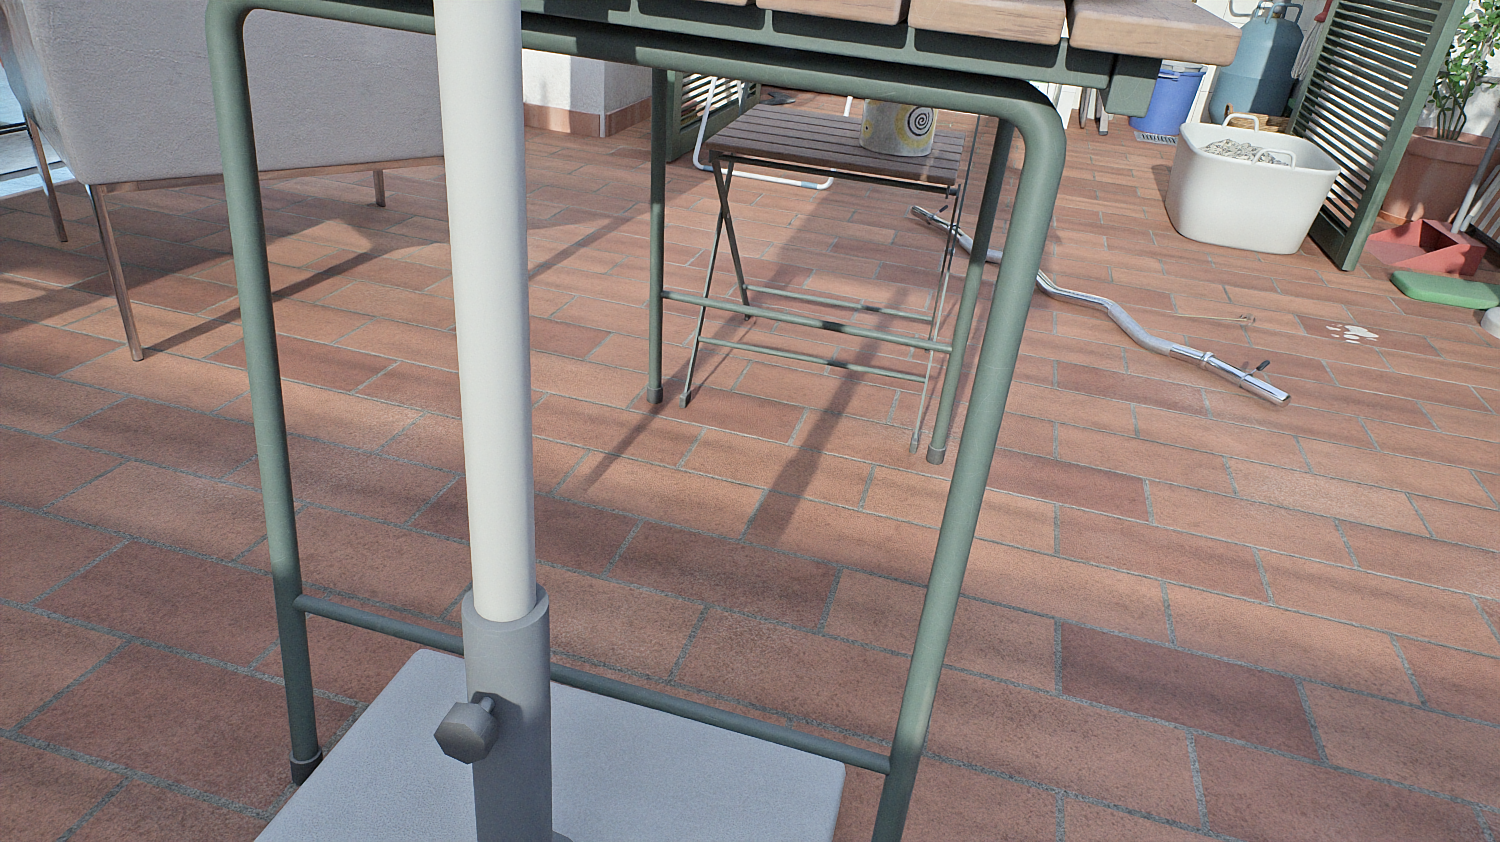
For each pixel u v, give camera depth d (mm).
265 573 1141
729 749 888
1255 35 4039
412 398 1543
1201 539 1393
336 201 2373
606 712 913
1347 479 1594
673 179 2846
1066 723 1046
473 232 463
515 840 669
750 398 1652
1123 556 1336
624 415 1558
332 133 1591
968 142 3704
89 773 881
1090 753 1011
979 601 1218
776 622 1147
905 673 1091
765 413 1609
